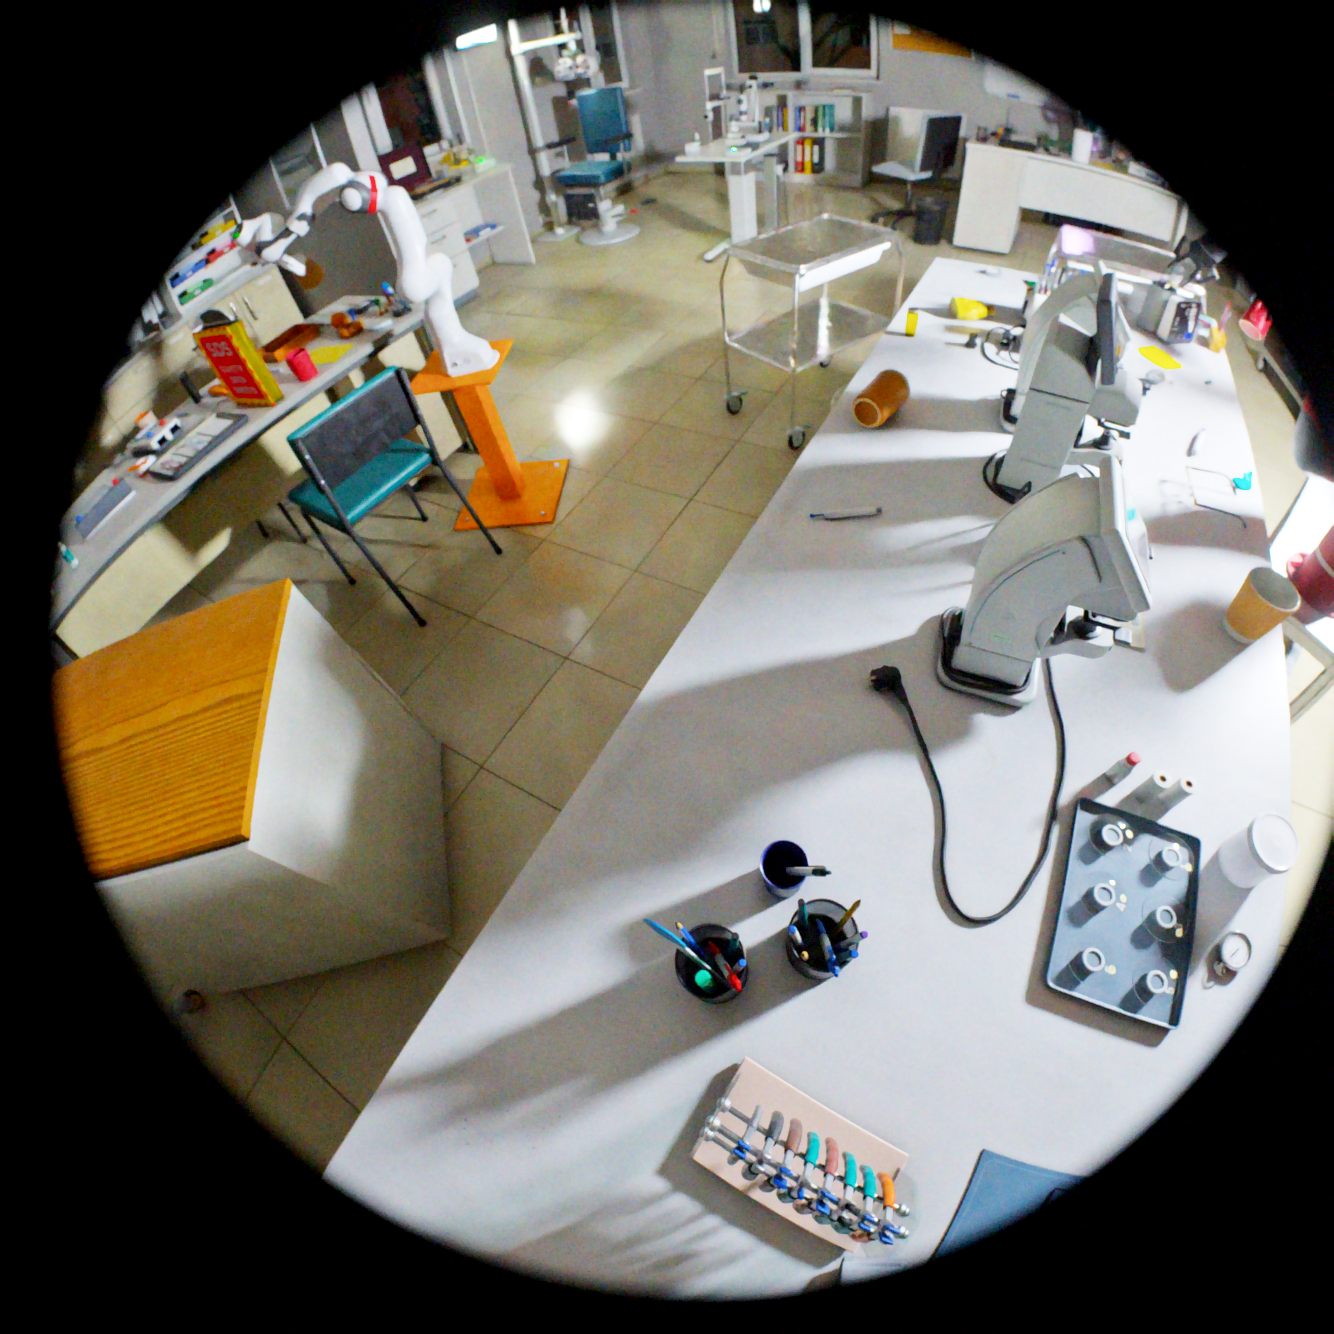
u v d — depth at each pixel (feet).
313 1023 4.350
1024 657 2.622
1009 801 2.572
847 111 15.915
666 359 10.480
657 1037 2.145
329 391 7.426
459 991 2.296
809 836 2.575
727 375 8.529
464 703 6.229
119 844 2.719
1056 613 2.380
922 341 5.196
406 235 5.376
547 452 8.990
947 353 5.028
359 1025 4.339
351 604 7.360
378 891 3.874
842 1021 2.119
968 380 4.723
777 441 8.581
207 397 6.503
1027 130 13.989
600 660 6.409
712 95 17.266
